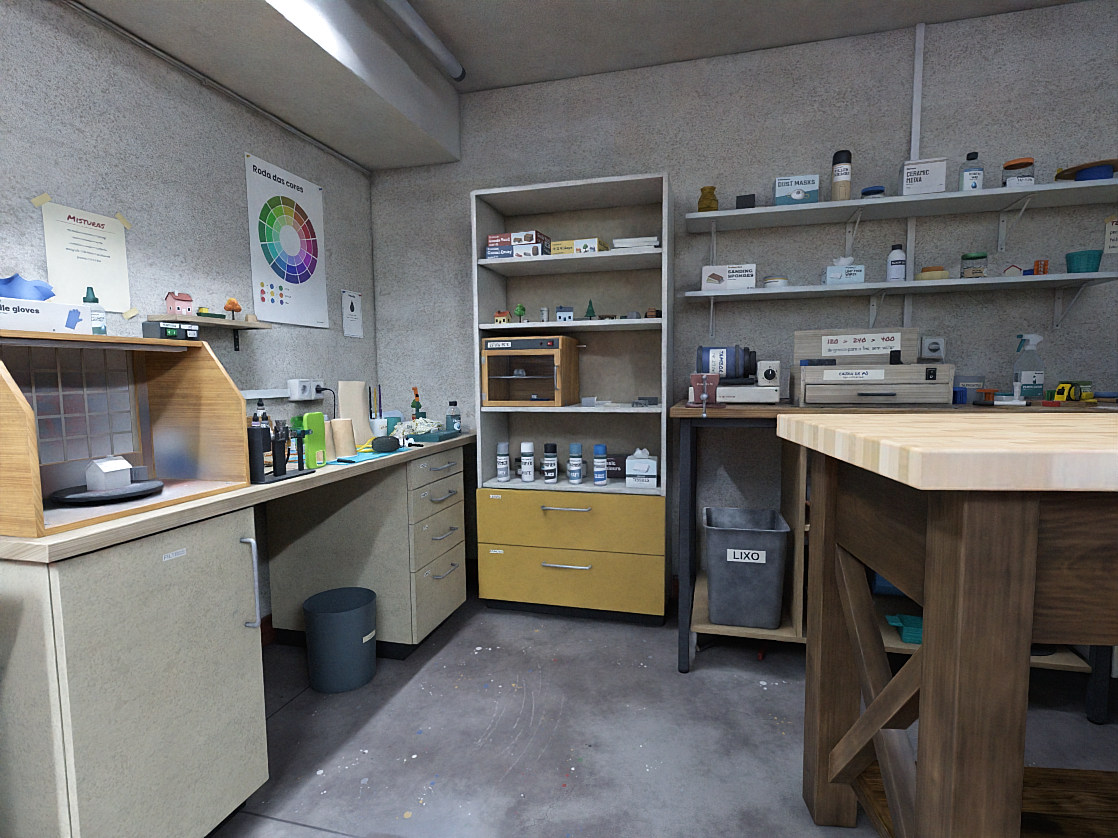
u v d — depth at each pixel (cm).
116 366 133.4
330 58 182.5
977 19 214.8
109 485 115.3
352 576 209.6
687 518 192.5
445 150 257.5
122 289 166.8
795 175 234.9
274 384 224.9
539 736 164.0
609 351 259.6
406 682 193.6
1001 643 75.9
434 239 277.8
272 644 222.3
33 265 145.7
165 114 179.7
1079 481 70.7
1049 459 70.8
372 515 205.2
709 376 175.4
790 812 135.0
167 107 180.3
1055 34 209.2
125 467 118.4
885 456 81.4
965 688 76.8
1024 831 111.5
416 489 203.3
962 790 78.0
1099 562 76.3
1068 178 207.7
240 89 202.0
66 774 96.5
